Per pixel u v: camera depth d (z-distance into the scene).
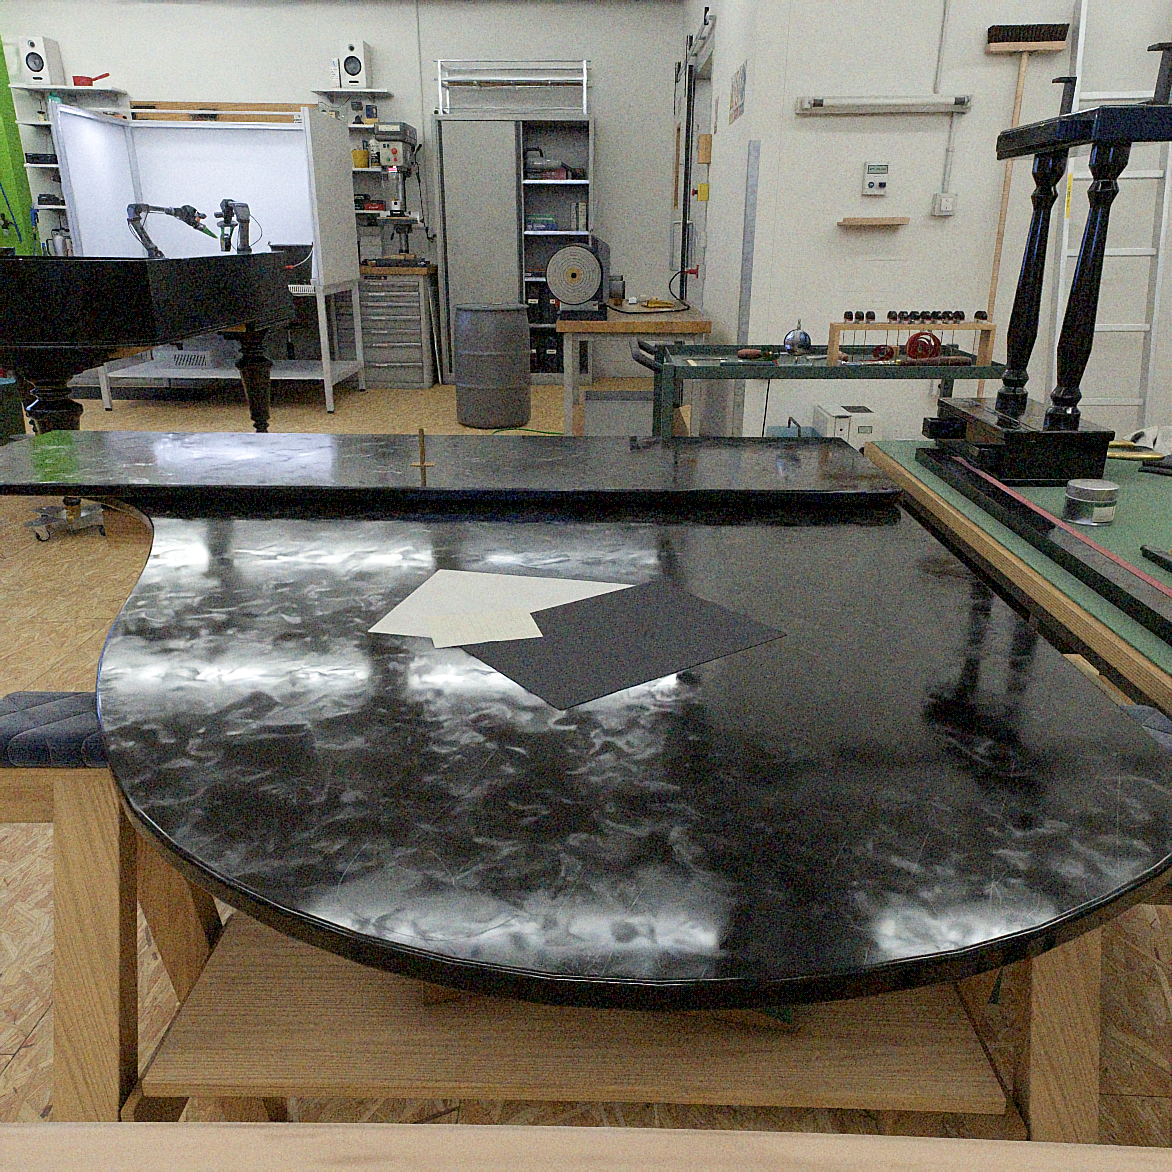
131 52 7.686
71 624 3.119
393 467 1.650
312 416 6.588
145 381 7.778
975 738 0.833
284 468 1.638
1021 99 3.835
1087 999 0.894
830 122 3.920
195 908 1.079
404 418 6.540
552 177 7.681
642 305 5.197
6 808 0.914
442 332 7.844
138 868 1.041
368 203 7.755
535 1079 0.914
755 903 0.627
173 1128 0.085
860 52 3.839
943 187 3.975
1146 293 4.111
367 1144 0.083
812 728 0.847
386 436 1.914
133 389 7.574
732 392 4.378
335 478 1.570
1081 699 0.903
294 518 1.458
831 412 4.018
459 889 0.639
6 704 0.937
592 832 0.700
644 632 1.045
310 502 1.543
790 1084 0.910
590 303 4.550
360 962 0.602
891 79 3.867
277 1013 0.990
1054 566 1.232
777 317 4.170
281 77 7.714
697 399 4.480
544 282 8.158
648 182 7.900
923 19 3.799
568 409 4.508
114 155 6.890
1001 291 4.118
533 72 7.660
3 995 1.625
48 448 1.779
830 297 4.139
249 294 4.800
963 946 0.592
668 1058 0.937
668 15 7.514
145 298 3.761
